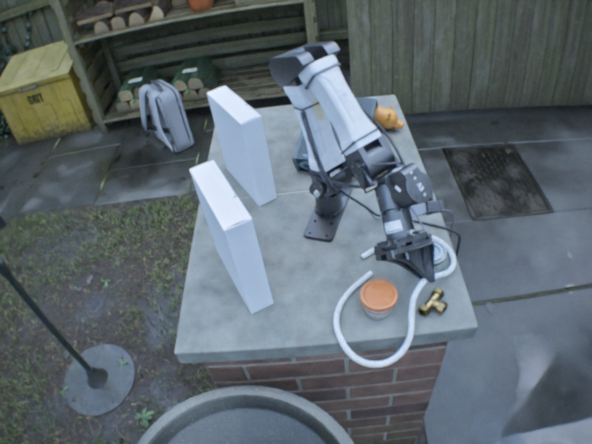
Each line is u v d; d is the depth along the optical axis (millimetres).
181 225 2320
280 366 969
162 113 2585
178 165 2704
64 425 1571
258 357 879
